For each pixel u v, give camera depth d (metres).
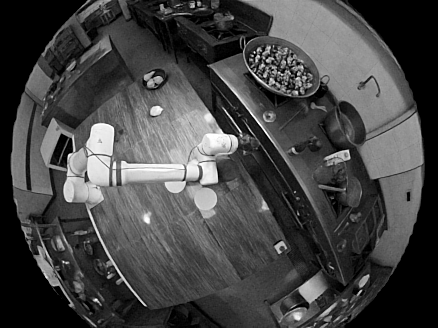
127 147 1.057
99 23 2.579
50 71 1.209
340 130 0.817
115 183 0.547
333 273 0.919
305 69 0.926
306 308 1.051
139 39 2.328
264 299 1.434
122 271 0.859
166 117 1.102
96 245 1.355
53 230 0.774
